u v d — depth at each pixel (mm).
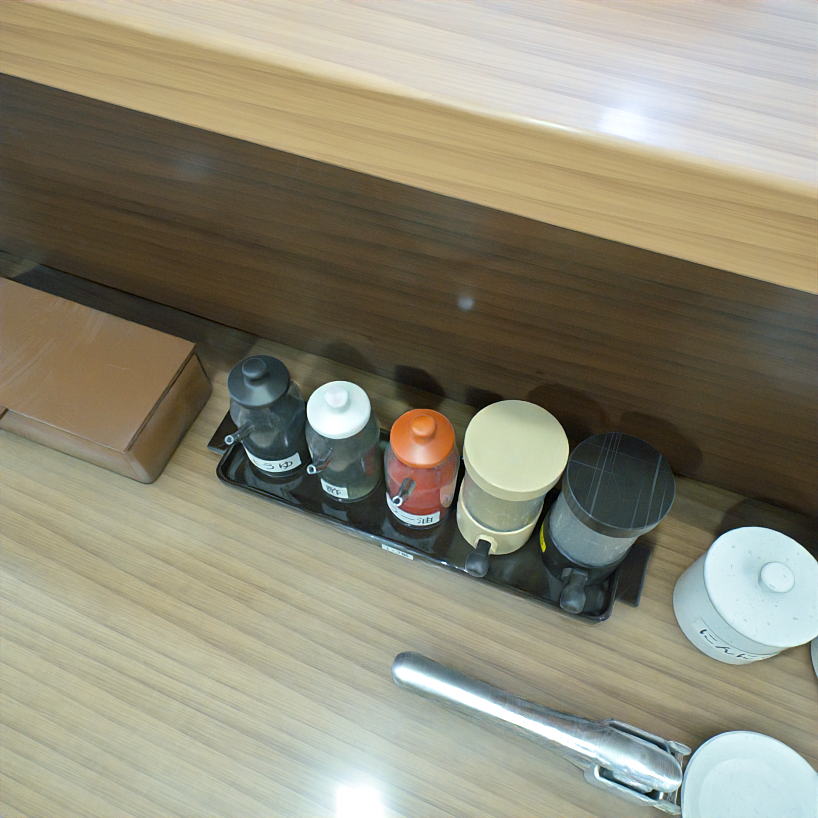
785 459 465
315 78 194
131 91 226
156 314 609
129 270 586
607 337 430
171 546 501
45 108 452
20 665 460
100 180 495
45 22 215
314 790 422
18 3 213
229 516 513
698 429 473
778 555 427
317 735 438
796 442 446
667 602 480
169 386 499
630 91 186
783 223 177
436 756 432
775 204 173
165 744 436
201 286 563
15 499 520
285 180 422
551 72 190
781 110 181
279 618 475
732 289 363
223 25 201
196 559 496
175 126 420
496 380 515
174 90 218
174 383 505
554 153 185
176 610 478
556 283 408
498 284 427
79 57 222
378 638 468
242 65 200
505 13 204
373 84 189
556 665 459
